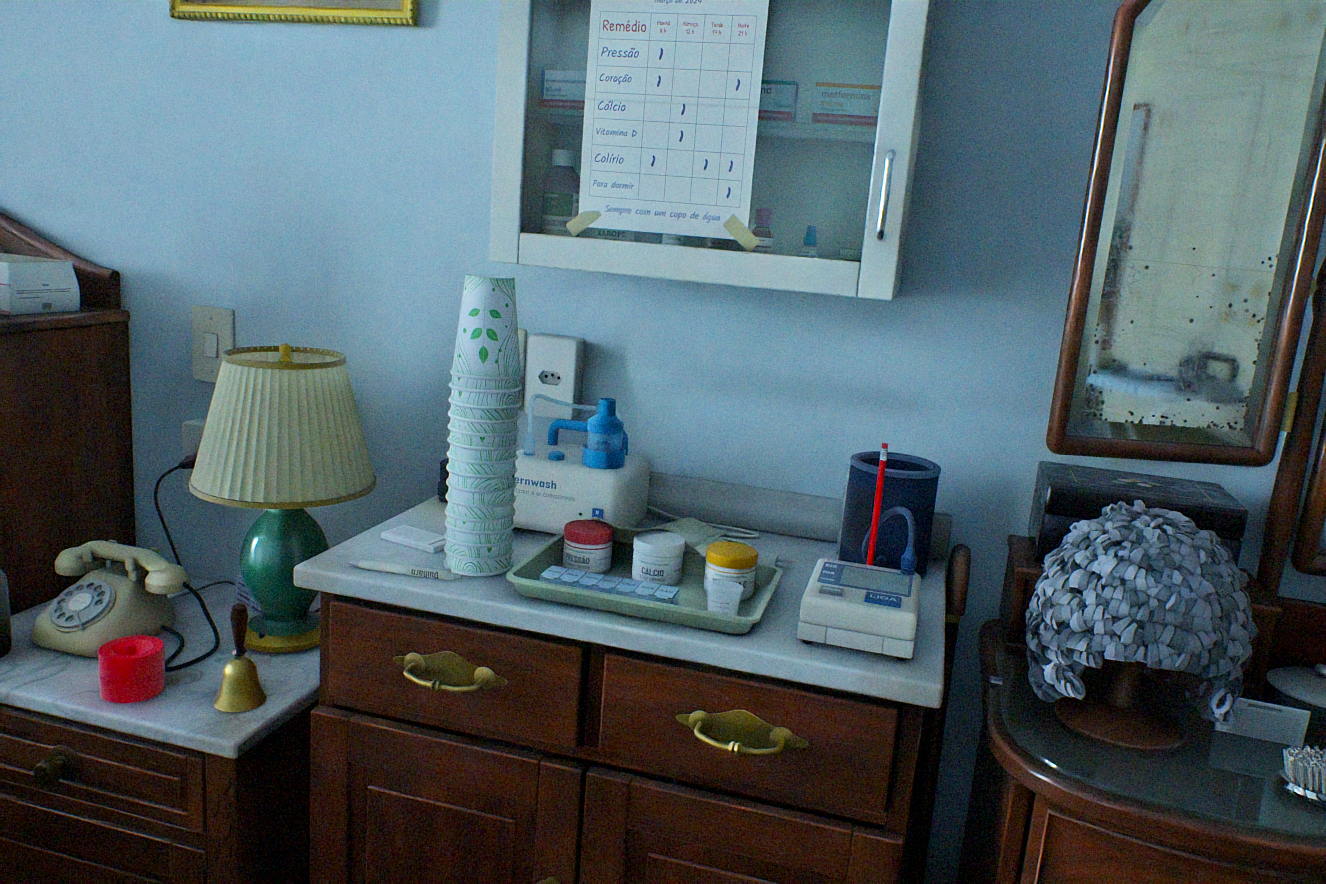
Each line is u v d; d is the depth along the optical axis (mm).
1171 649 919
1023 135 1243
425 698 1140
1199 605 920
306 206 1520
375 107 1462
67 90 1594
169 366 1639
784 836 1050
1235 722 1037
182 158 1561
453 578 1133
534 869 1139
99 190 1612
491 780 1132
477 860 1160
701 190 1196
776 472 1404
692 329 1398
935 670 1000
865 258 1156
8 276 1459
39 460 1507
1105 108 1075
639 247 1224
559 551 1223
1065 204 1245
